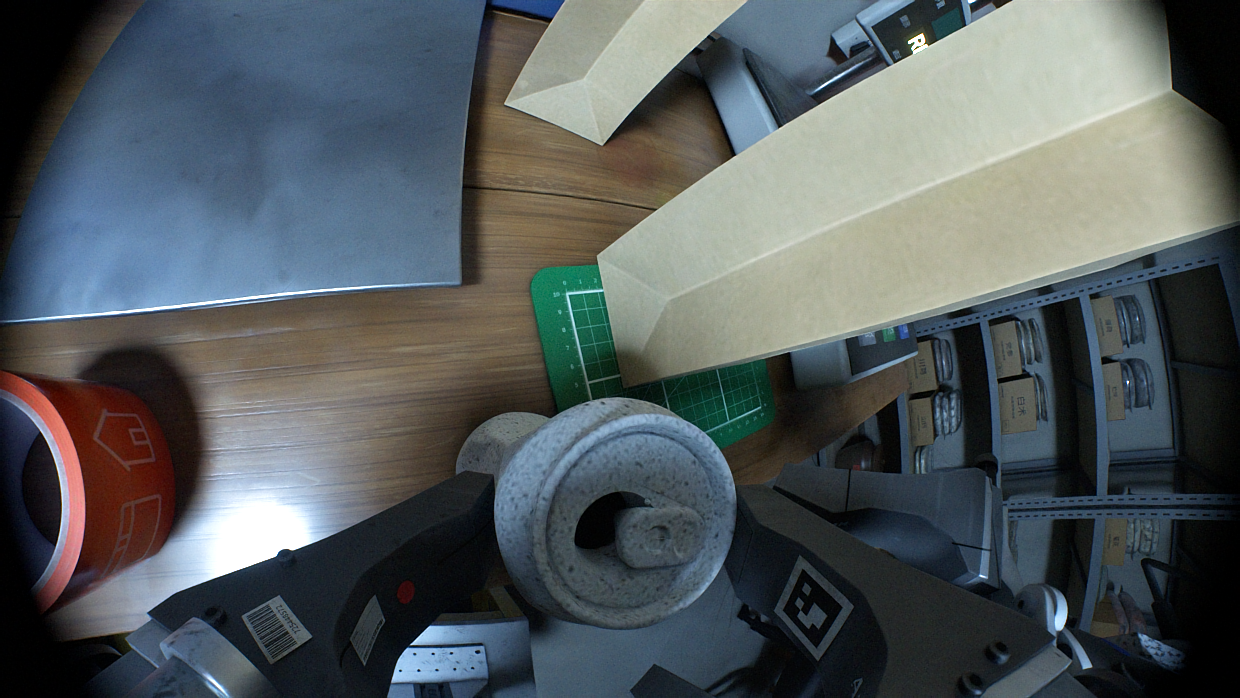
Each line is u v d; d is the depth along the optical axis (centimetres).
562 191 21.7
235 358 10.0
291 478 10.9
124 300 5.3
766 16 40.2
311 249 11.1
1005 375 92.3
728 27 43.7
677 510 8.4
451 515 7.0
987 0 13.8
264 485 10.0
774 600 6.9
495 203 19.1
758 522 7.6
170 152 6.3
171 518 6.4
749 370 27.6
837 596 5.2
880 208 9.7
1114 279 47.0
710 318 16.1
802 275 12.2
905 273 8.7
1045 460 91.1
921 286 8.2
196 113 6.9
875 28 21.1
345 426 13.1
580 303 20.7
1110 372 52.1
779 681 89.7
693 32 14.3
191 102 6.6
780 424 29.3
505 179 19.6
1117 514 43.3
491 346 17.8
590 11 13.7
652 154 26.9
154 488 5.7
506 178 19.7
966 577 5.9
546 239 20.5
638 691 5.4
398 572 5.3
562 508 7.3
